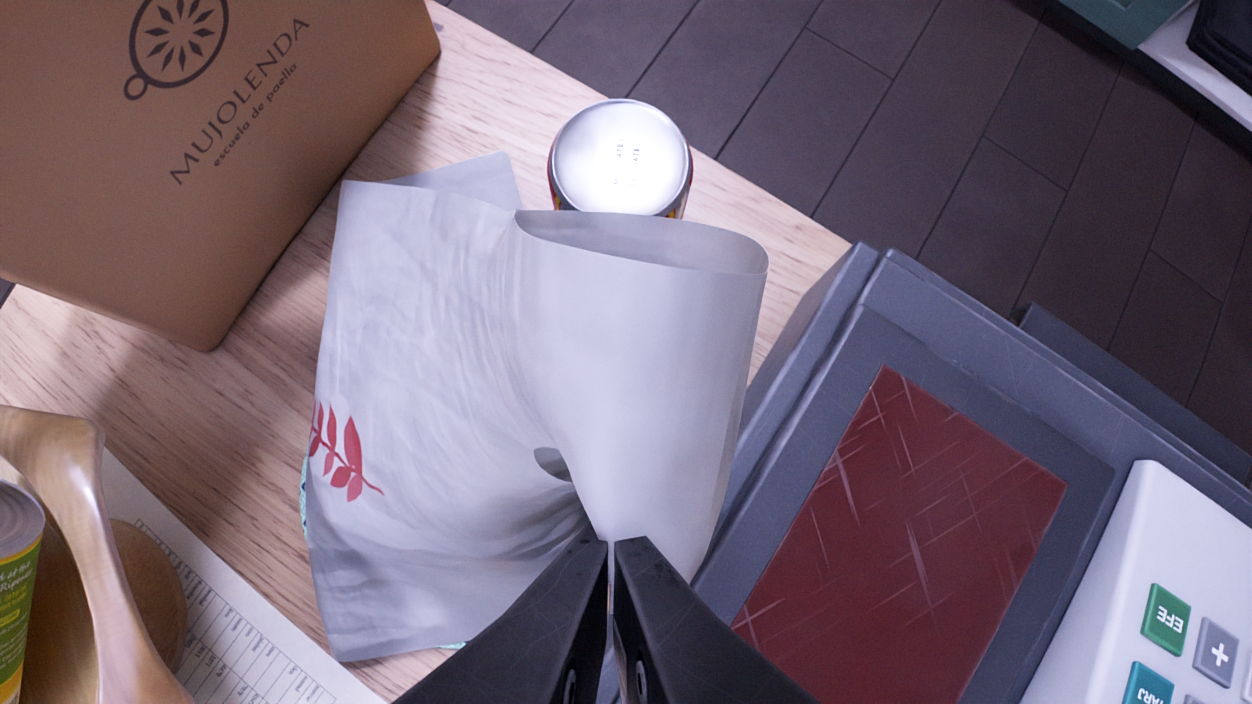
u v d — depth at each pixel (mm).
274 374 408
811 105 1292
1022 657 279
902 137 1289
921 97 1307
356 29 362
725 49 1307
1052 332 352
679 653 79
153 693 253
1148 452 314
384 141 438
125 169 275
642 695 83
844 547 284
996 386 317
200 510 392
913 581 282
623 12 1313
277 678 376
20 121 216
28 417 269
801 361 315
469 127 442
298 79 345
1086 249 1265
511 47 453
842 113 1292
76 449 270
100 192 269
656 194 316
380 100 423
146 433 398
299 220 416
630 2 1318
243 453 399
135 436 397
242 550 389
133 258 308
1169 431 345
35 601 279
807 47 1316
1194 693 256
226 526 391
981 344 320
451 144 439
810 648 276
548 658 77
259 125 338
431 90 446
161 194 303
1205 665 259
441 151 438
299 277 420
